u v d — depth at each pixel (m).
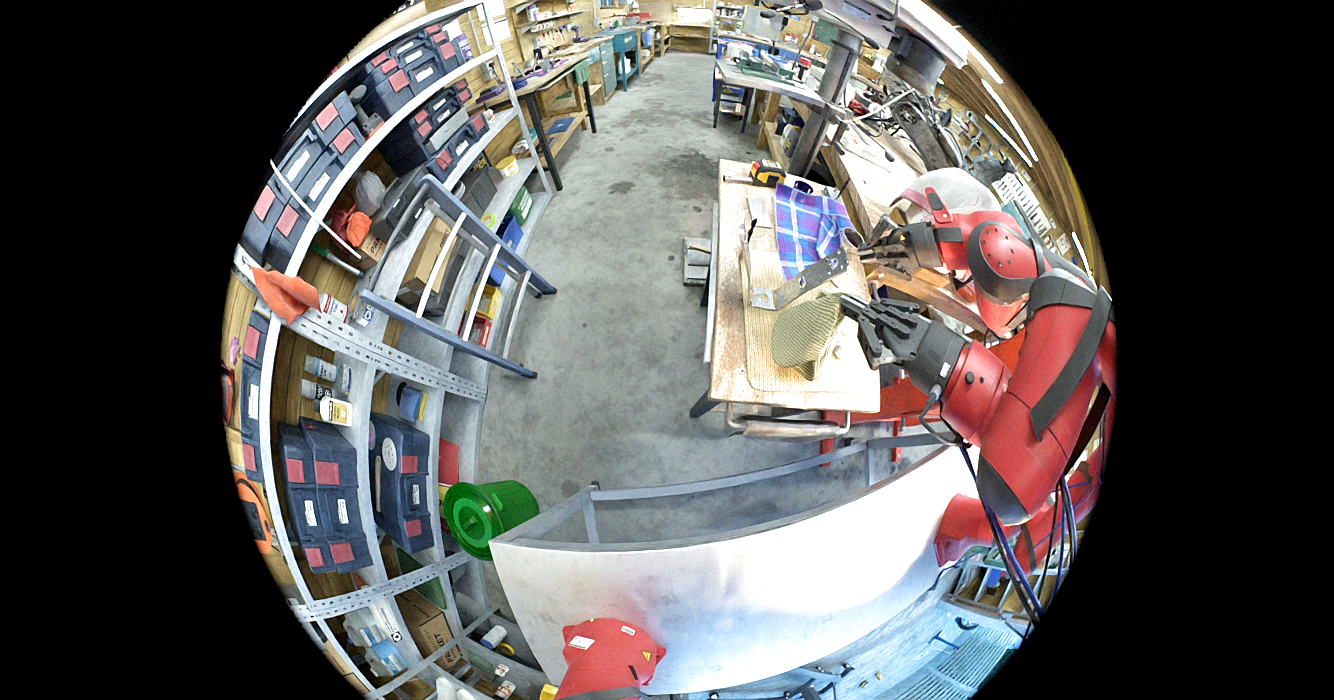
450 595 0.651
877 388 0.459
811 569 0.352
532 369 1.276
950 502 0.355
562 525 1.110
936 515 0.356
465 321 0.849
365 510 0.362
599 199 1.525
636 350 1.303
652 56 2.367
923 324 0.217
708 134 1.739
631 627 0.319
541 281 1.226
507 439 1.196
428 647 0.320
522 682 0.470
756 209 0.541
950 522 0.317
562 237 1.454
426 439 0.789
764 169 0.509
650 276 1.391
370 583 0.263
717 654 0.306
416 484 0.702
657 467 1.186
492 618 0.821
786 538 0.369
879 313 0.267
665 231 1.460
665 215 1.489
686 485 0.976
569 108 1.493
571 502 0.759
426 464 0.776
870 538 0.359
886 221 0.296
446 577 0.681
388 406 0.834
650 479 1.174
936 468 0.384
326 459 0.248
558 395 1.251
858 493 0.416
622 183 1.561
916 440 0.687
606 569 0.356
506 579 0.337
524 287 1.112
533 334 1.316
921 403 0.574
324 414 0.286
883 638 0.800
